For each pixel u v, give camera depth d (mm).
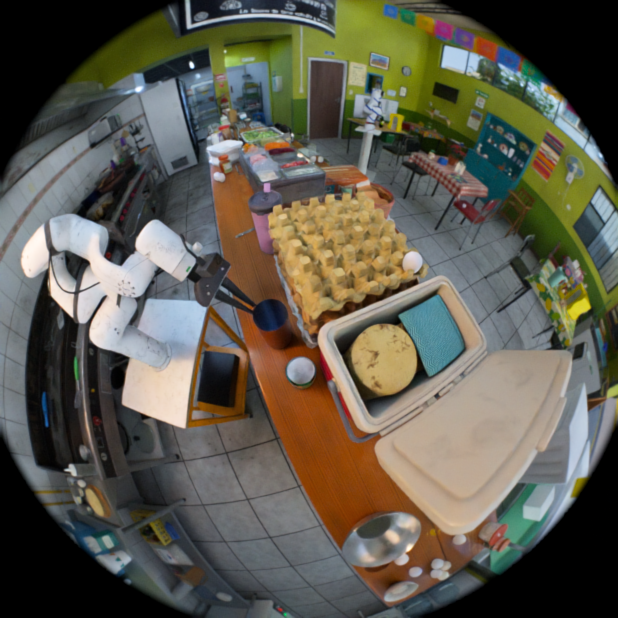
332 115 3174
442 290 395
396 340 343
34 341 429
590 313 856
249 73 3700
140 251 301
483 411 174
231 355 1163
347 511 339
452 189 1632
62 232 184
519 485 655
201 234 2107
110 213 1102
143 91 1307
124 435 920
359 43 1453
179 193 2637
